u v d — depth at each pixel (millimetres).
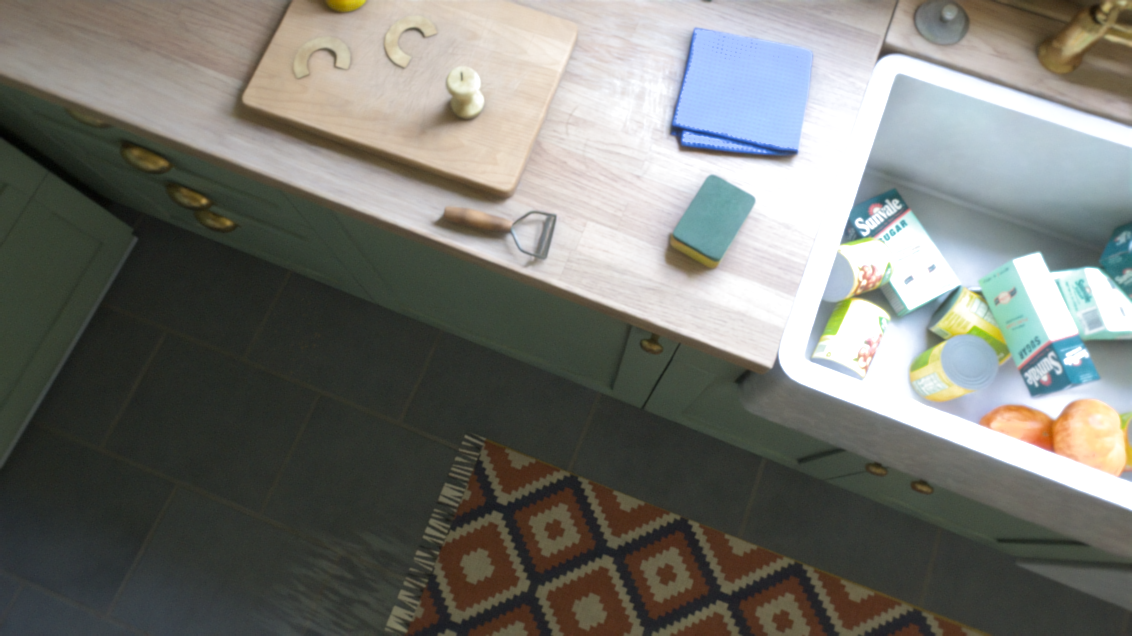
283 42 994
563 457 1772
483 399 1808
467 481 1758
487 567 1704
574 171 968
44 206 1530
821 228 959
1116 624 1675
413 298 1568
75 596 1697
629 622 1673
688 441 1780
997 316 1085
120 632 1677
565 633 1668
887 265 1122
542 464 1765
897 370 1151
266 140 981
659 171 968
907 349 1159
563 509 1737
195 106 994
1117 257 1043
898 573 1702
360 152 976
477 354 1837
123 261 1899
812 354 1158
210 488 1756
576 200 958
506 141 956
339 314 1865
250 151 977
